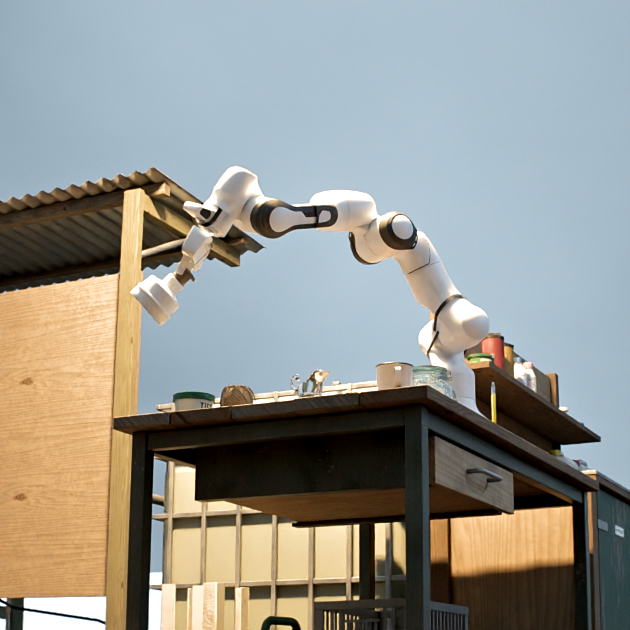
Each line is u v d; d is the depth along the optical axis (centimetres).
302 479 309.9
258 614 454.7
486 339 471.3
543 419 516.8
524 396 479.8
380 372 301.5
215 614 418.1
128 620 308.3
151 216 528.8
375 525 443.7
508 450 340.3
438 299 367.8
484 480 323.3
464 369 365.9
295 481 310.6
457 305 366.0
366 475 302.9
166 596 427.8
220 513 469.2
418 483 284.5
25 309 534.4
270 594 454.6
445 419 305.0
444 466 300.5
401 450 300.5
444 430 300.9
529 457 349.5
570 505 399.9
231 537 467.1
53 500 504.2
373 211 365.5
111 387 505.1
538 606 413.5
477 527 429.5
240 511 465.5
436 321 368.7
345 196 361.3
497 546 424.8
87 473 500.1
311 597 444.7
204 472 322.4
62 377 517.0
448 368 365.9
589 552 408.6
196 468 323.7
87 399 508.8
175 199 546.5
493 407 340.5
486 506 335.6
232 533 467.3
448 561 429.4
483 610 421.3
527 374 500.2
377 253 366.5
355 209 361.3
